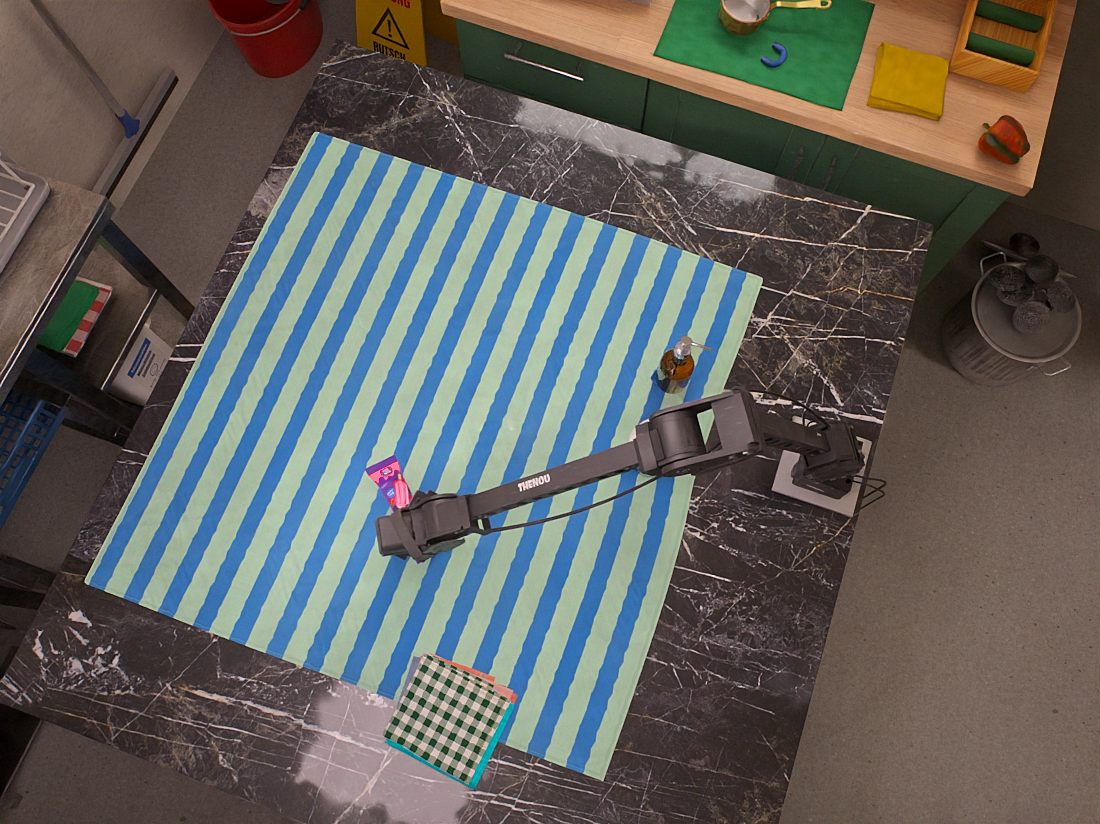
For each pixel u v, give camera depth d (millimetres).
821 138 1863
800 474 1541
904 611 2359
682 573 1555
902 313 1706
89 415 2051
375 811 1436
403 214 1753
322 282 1708
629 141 1810
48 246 1647
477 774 1446
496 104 1831
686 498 1594
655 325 1691
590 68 1918
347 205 1757
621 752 1468
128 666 1497
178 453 1605
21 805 2192
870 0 1861
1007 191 1769
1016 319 2354
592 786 1452
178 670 1496
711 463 1170
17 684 1486
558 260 1728
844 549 1571
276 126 2769
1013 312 2390
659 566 1557
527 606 1534
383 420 1628
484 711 1468
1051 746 2265
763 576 1556
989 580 2387
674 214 1762
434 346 1672
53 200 1675
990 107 1788
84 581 1537
